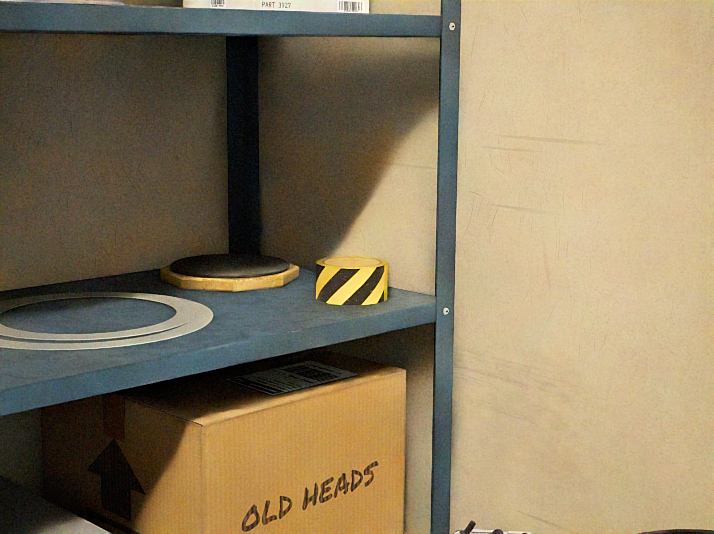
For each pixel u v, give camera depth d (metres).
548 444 1.638
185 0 1.581
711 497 1.467
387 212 1.807
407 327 1.635
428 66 1.714
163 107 1.890
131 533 1.590
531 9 1.574
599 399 1.568
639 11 1.459
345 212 1.874
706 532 1.361
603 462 1.576
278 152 1.972
